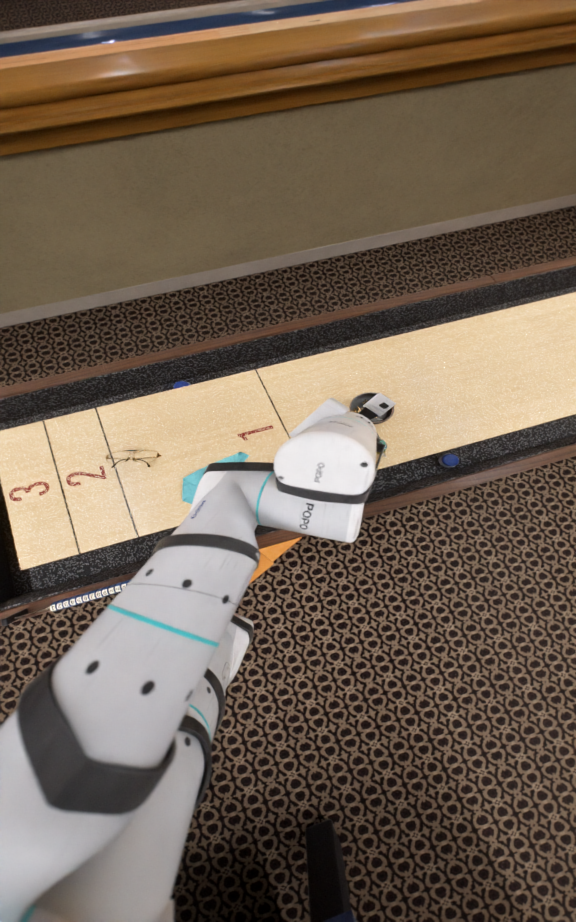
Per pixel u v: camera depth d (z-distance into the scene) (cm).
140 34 242.2
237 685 120.4
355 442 22.2
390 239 178.8
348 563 133.5
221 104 96.1
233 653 41.6
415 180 144.1
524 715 119.2
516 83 114.5
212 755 114.2
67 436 72.7
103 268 144.8
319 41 89.9
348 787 112.2
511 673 123.0
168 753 17.5
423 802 111.4
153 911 15.3
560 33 102.0
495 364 79.9
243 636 44.8
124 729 14.6
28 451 71.6
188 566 21.9
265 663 122.6
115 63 85.5
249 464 34.3
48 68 84.4
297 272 176.6
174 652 17.7
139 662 16.6
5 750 13.5
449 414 75.8
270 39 89.8
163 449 72.2
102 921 14.1
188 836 107.8
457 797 111.9
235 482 31.6
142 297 170.1
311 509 28.0
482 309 95.3
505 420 75.6
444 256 181.6
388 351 80.5
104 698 15.1
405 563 133.9
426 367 79.4
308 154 119.2
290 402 76.1
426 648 125.0
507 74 110.7
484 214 179.7
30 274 137.4
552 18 97.5
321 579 131.6
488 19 94.4
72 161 100.8
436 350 80.8
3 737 14.2
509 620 128.3
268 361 89.1
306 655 123.6
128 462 71.2
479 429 74.9
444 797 111.9
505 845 108.4
